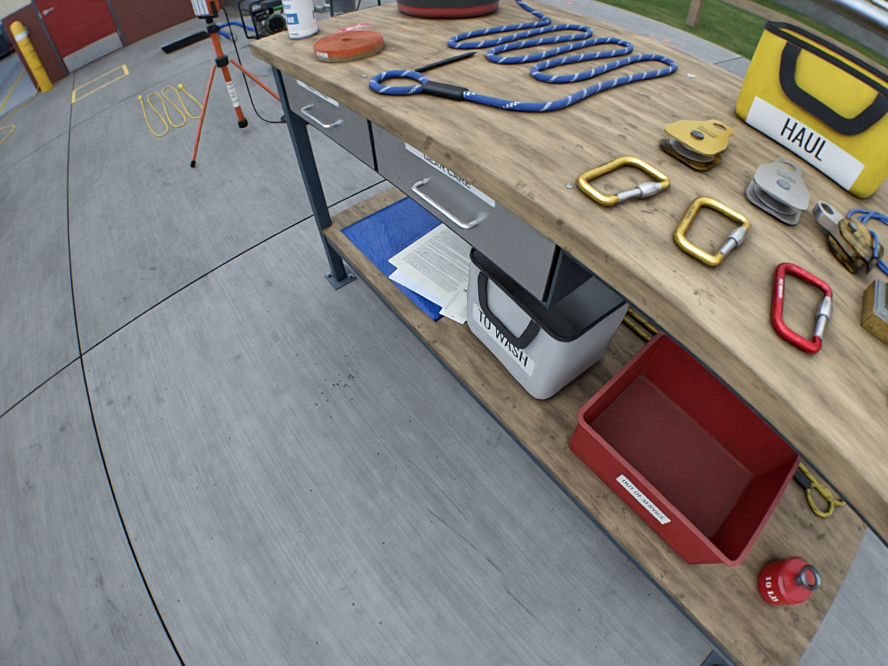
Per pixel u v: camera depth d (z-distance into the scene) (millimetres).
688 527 629
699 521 772
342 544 1008
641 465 850
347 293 1473
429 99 553
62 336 1396
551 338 750
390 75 595
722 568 715
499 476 1109
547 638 870
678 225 384
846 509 747
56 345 1371
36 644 756
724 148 444
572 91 575
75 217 1874
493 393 961
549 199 416
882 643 716
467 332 1056
